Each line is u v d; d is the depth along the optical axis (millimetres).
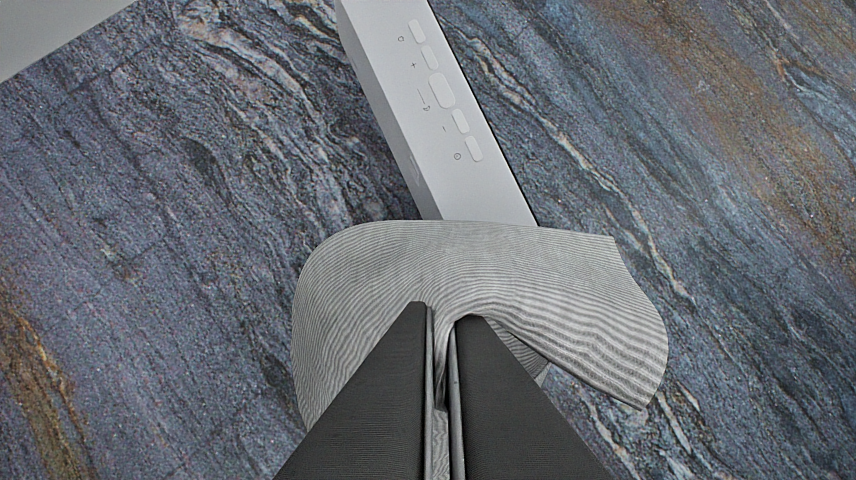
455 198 252
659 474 289
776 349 304
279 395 285
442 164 254
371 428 92
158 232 297
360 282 167
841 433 298
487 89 321
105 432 278
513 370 105
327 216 303
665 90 327
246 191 303
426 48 262
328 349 173
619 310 128
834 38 339
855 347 306
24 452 274
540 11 332
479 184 253
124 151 303
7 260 290
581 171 315
